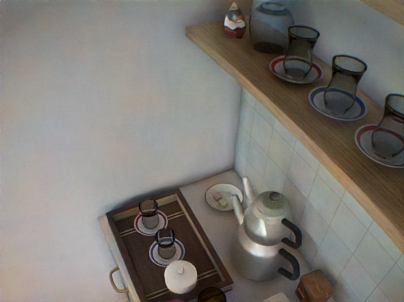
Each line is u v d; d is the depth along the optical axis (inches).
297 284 42.50
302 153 36.32
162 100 38.54
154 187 48.75
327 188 34.88
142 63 34.01
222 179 51.50
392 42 21.67
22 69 29.09
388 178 21.05
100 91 34.44
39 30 27.09
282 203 35.64
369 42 23.48
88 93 34.02
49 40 28.20
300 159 37.06
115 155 41.64
